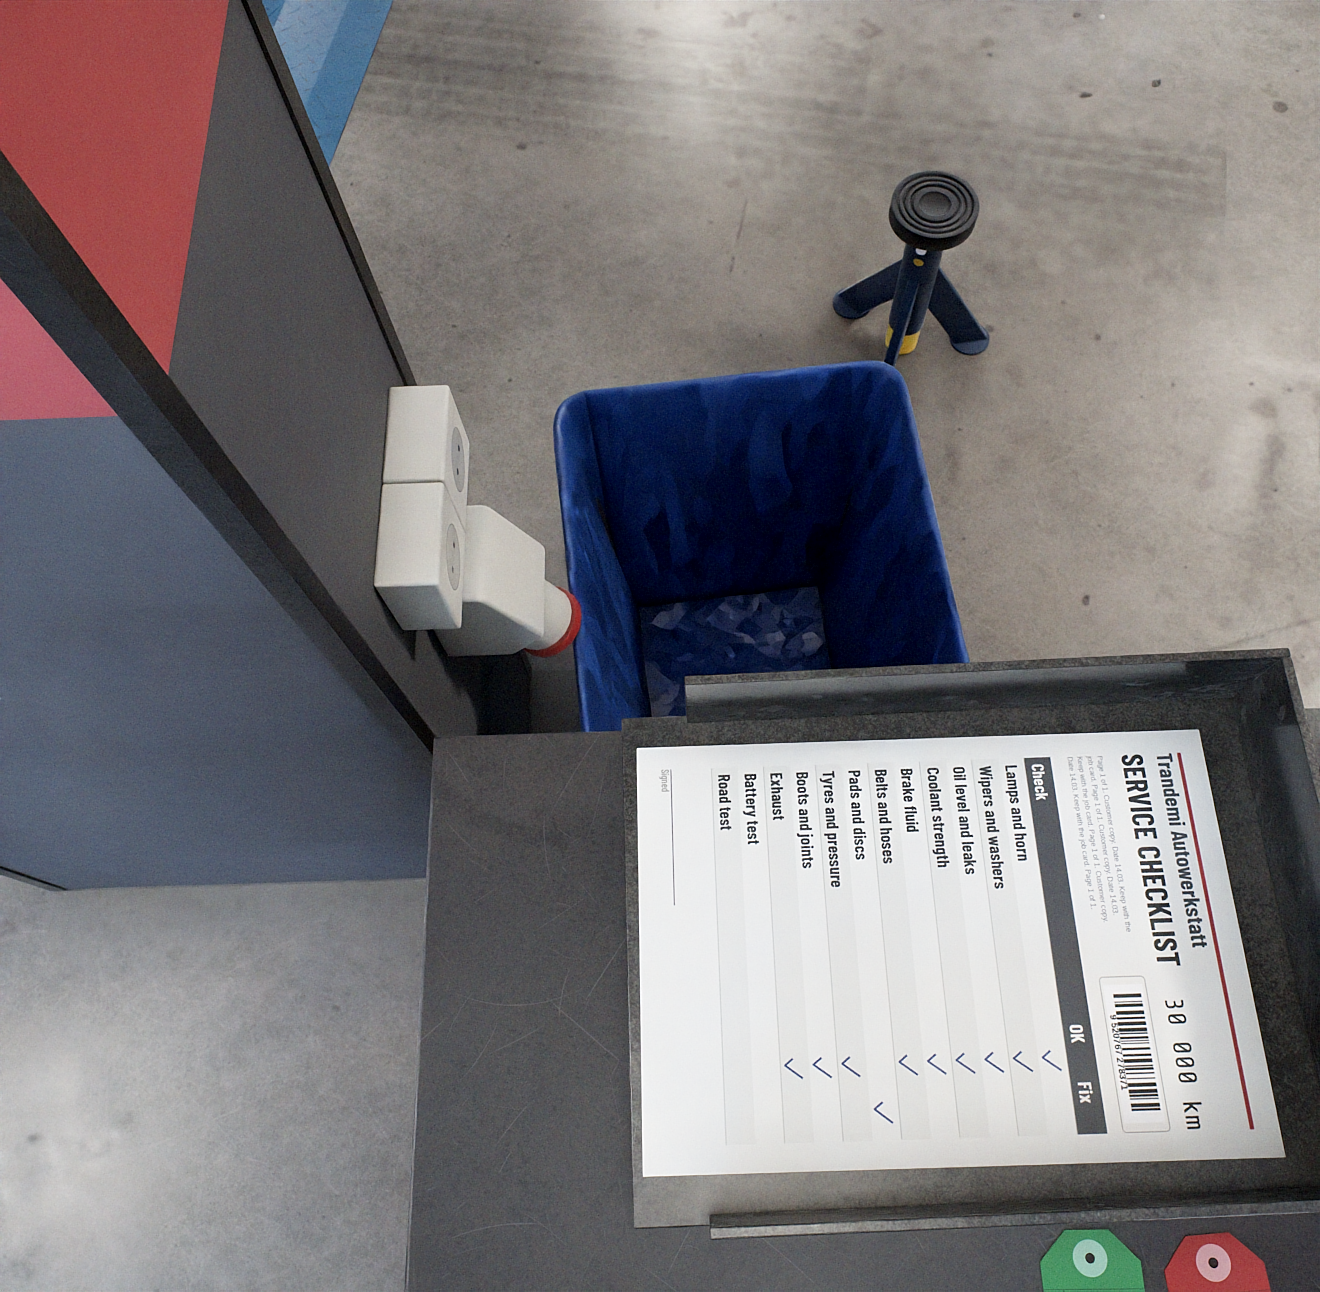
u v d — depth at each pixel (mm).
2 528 589
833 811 604
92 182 446
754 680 567
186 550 617
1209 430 1707
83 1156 1370
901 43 2006
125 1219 1344
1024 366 1755
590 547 1241
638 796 609
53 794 1063
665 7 2049
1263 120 1925
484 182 1909
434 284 1834
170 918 1472
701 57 2003
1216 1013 563
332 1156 1365
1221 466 1684
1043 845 595
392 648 866
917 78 1975
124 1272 1324
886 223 1861
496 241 1863
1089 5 2030
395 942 1455
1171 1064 555
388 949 1452
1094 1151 542
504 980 708
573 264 1843
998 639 1591
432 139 1946
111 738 914
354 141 1948
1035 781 608
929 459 1698
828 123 1942
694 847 598
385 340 876
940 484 1682
